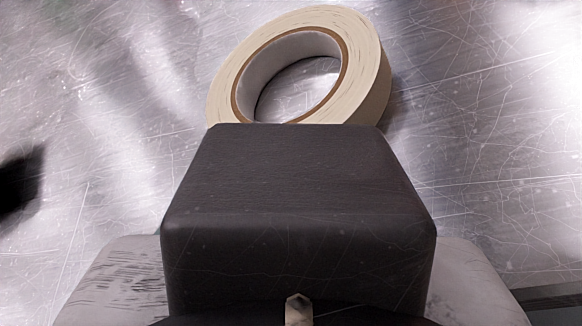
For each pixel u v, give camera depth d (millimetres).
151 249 78
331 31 289
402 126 257
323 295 51
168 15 451
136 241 80
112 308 65
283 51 318
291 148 67
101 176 361
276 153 65
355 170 60
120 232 317
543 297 187
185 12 439
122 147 369
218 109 299
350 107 249
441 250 79
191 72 381
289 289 50
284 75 326
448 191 225
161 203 314
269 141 69
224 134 72
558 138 214
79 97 446
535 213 202
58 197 373
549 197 202
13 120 485
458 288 70
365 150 66
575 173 203
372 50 264
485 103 241
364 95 248
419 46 283
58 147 414
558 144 213
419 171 238
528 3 262
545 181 207
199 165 61
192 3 442
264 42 314
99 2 547
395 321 50
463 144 235
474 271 74
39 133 444
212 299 51
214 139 70
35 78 515
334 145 68
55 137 426
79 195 361
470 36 269
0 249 372
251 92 318
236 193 53
